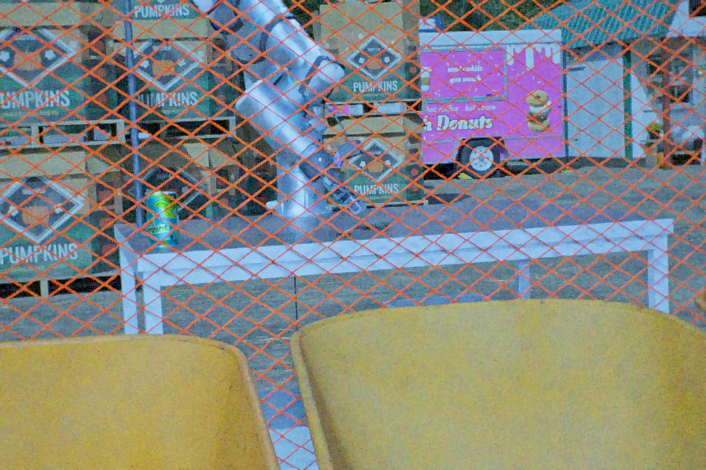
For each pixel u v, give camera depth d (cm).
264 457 135.5
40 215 707.1
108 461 181.3
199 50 845.8
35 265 709.1
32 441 183.1
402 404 199.0
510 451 194.0
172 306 666.7
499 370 205.2
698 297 214.6
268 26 282.3
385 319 211.8
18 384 190.4
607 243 269.3
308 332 200.5
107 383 191.4
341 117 1221.3
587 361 205.5
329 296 231.1
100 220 721.1
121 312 653.0
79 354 195.3
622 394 198.4
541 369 205.6
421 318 212.7
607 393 199.8
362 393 197.7
